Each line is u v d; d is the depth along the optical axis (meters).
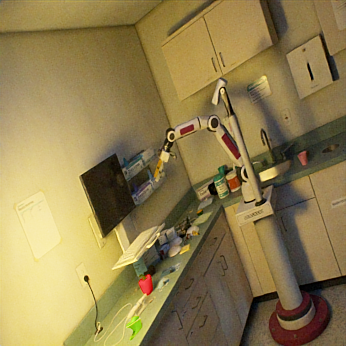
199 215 3.200
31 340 1.939
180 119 3.786
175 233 3.009
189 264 2.459
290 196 2.926
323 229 2.881
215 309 2.654
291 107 3.287
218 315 2.670
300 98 3.136
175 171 3.701
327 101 3.151
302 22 3.081
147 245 2.306
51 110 2.461
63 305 2.157
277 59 3.236
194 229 2.876
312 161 2.884
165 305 2.118
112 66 3.208
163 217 3.299
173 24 3.563
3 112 2.140
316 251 2.949
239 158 2.703
